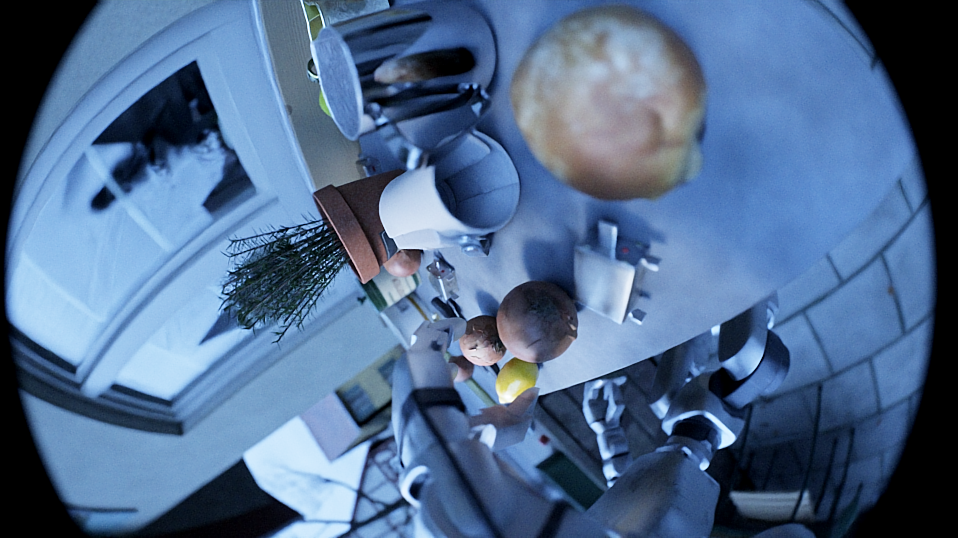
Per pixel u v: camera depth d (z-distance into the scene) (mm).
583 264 169
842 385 308
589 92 76
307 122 338
